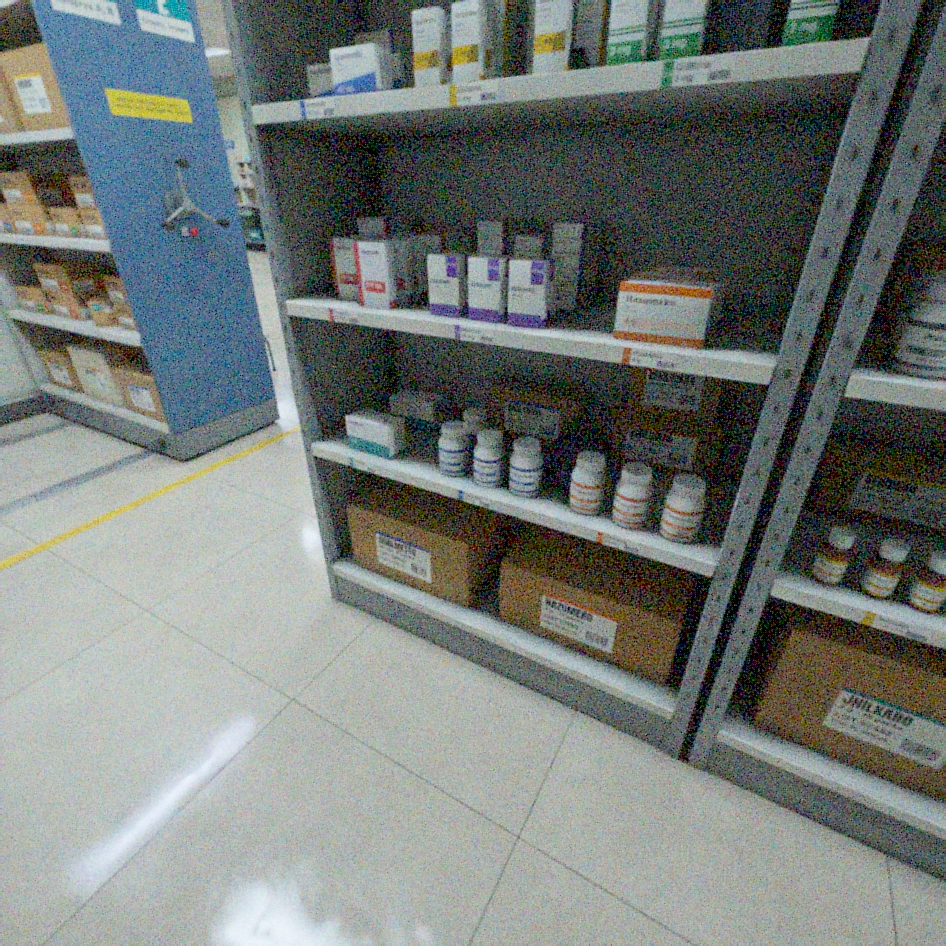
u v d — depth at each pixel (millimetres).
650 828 978
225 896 886
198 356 2224
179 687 1258
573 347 815
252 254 9789
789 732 974
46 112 1744
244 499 2024
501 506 1035
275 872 917
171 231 2004
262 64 939
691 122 896
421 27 756
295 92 1009
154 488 2100
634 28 633
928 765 867
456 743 1129
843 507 970
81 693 1244
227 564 1672
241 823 988
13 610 1491
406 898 883
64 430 2611
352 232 1226
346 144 1147
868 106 541
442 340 1353
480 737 1142
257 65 931
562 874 913
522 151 1054
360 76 829
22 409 2723
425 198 1205
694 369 738
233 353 2366
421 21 752
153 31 1792
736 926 848
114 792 1039
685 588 1092
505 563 1171
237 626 1434
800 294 639
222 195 2143
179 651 1357
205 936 838
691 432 1055
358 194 1213
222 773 1072
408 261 1012
